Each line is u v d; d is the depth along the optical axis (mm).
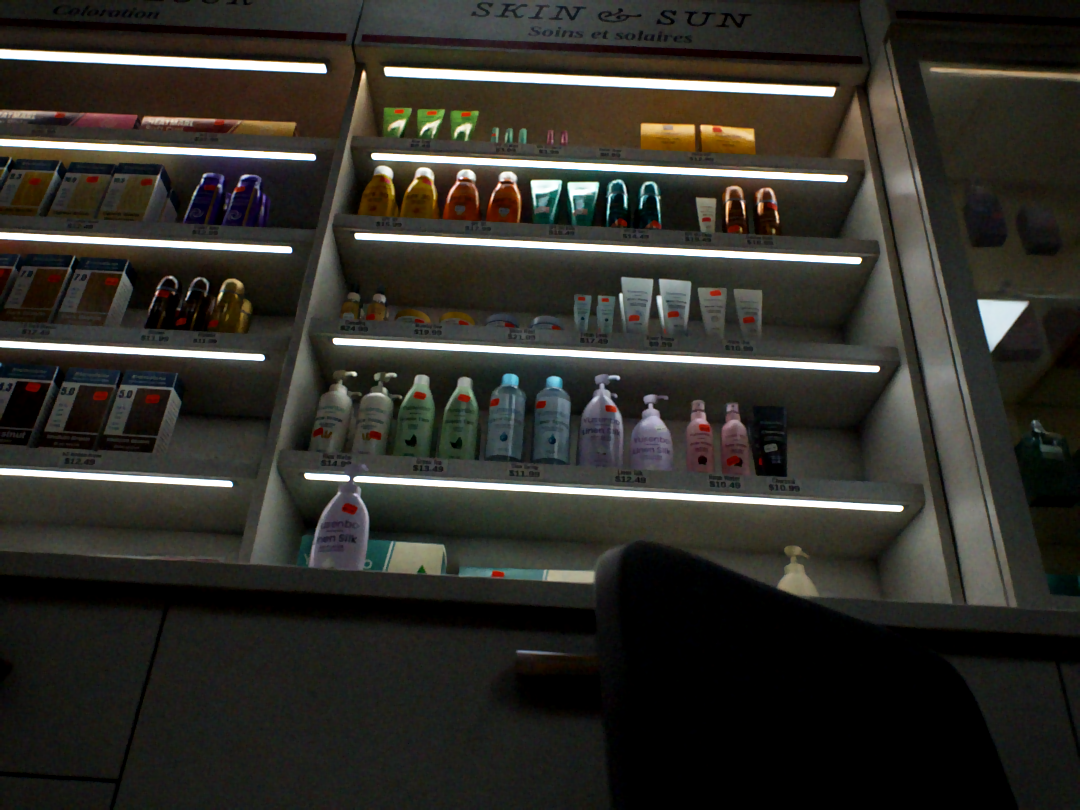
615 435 1411
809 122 1848
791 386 1532
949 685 881
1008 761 948
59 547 1511
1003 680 992
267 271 1646
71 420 1418
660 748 588
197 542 1518
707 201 1679
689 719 625
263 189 1789
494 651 1002
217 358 1484
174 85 1857
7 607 1022
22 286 1548
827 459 1612
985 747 853
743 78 1766
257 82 1839
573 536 1504
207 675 986
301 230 1588
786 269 1622
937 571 1278
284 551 1410
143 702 970
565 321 1763
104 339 1463
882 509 1349
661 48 1753
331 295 1617
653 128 1763
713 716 651
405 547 1331
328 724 961
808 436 1636
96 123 1752
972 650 1009
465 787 930
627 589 657
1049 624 999
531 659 964
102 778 931
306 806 919
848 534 1437
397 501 1425
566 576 1390
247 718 963
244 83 1843
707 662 681
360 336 1476
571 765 942
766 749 683
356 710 968
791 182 1709
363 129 1799
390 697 976
